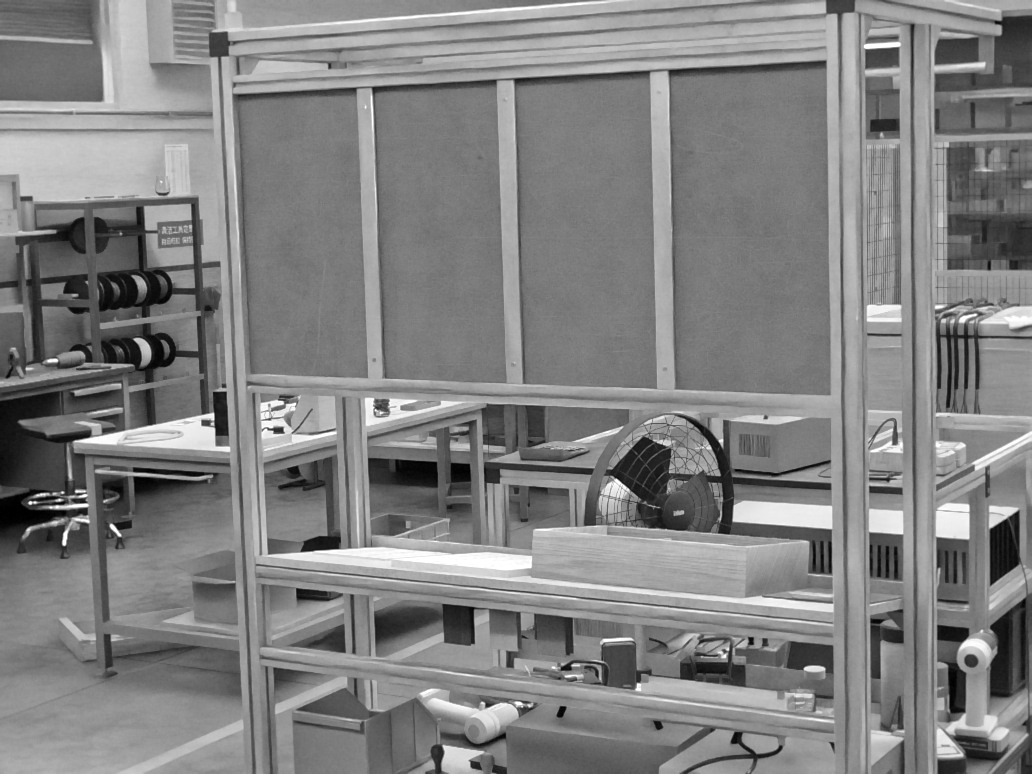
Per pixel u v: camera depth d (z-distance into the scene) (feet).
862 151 8.195
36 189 33.212
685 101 8.554
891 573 15.873
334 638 23.377
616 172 8.771
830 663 15.068
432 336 9.391
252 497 10.043
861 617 8.376
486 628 23.643
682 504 14.001
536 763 9.869
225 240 9.911
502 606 9.327
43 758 18.910
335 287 9.654
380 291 9.500
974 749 10.419
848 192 8.162
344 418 10.906
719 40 10.189
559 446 16.168
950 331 18.879
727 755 9.260
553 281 9.008
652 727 9.808
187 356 35.128
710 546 9.039
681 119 8.574
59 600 25.946
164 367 36.336
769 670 14.867
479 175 9.145
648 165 8.685
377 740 10.198
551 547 9.474
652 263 8.733
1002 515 16.411
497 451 33.012
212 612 21.483
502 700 11.678
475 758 10.526
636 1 8.561
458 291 9.284
